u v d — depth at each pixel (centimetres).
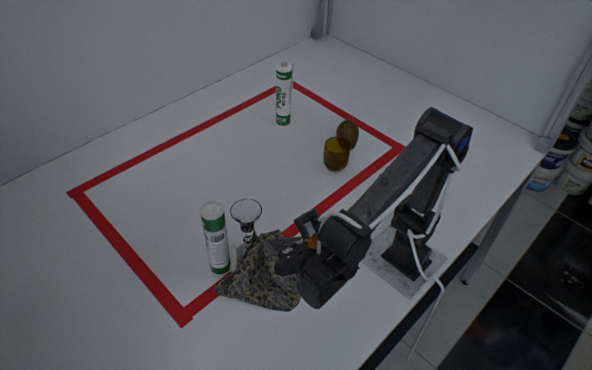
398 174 73.9
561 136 225.1
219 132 143.3
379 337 95.4
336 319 98.1
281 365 90.6
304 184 127.5
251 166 132.3
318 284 69.7
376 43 176.3
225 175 129.3
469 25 145.0
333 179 129.3
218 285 102.6
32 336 93.2
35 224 114.6
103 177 127.4
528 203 238.0
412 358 176.6
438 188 89.8
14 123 117.8
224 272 102.7
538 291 199.4
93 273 104.8
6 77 110.2
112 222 115.9
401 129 146.8
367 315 99.0
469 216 120.5
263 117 149.6
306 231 78.9
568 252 215.3
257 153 136.6
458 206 123.0
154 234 113.5
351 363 91.3
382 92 161.9
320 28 188.5
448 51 155.2
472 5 140.9
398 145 140.9
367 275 106.4
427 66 164.5
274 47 177.3
